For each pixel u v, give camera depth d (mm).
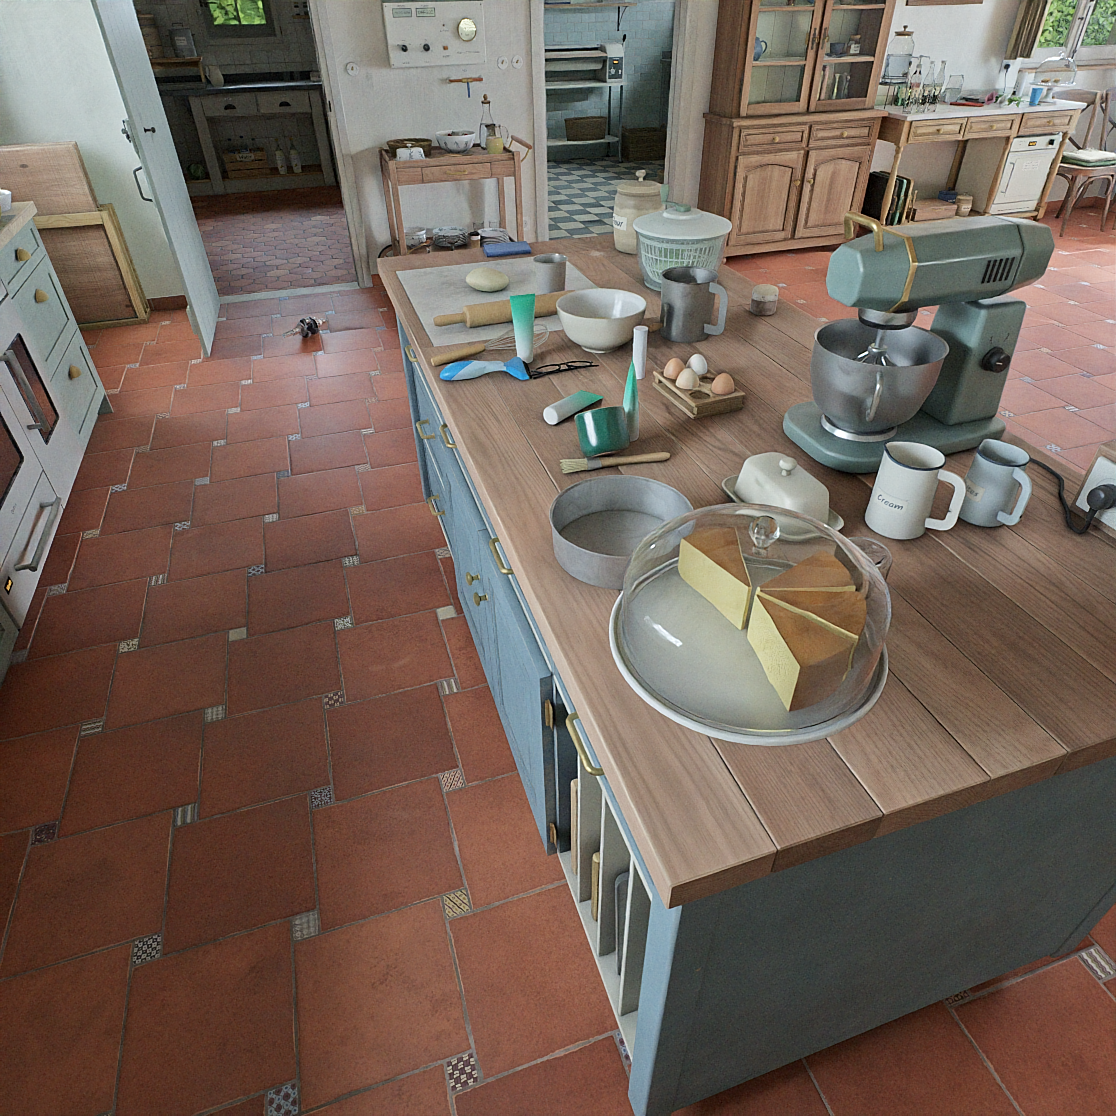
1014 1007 1438
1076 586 1005
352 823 1772
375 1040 1407
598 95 8123
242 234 6004
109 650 2245
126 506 2868
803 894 866
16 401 2464
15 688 2127
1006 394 3543
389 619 2342
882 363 1317
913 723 824
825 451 1235
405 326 1858
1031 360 3852
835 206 5175
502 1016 1437
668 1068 1075
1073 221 6012
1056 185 6160
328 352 4049
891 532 1089
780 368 1580
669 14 7885
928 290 1113
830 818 732
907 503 1057
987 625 947
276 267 5292
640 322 1618
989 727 819
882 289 1095
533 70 4473
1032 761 783
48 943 1557
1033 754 790
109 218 4069
